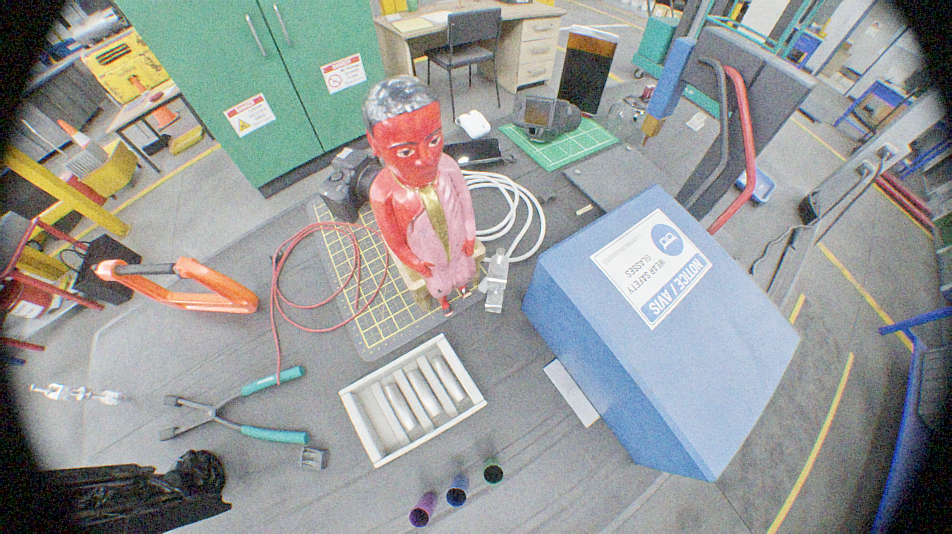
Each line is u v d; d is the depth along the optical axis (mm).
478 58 1809
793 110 211
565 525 267
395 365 340
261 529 244
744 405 200
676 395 211
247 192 1780
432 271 307
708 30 242
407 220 254
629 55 3097
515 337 392
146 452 268
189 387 329
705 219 490
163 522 146
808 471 856
